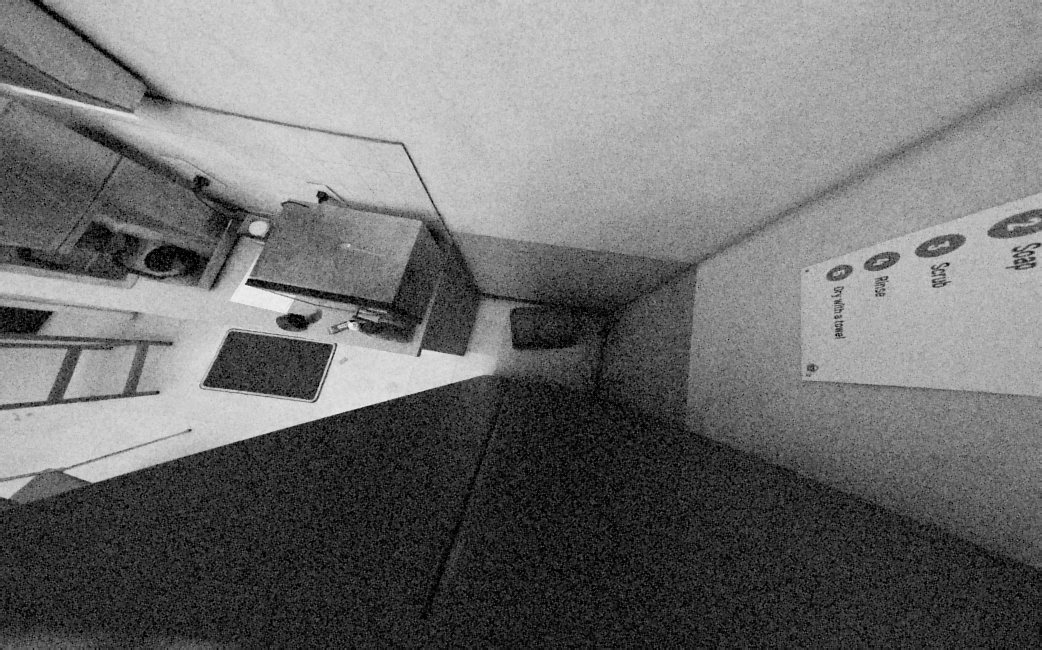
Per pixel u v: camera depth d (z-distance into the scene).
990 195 0.419
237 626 0.089
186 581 0.101
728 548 0.184
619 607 0.120
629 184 0.659
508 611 0.108
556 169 0.650
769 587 0.157
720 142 0.525
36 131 0.766
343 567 0.115
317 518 0.140
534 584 0.122
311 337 1.060
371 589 0.107
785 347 0.603
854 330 0.494
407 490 0.178
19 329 2.012
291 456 0.201
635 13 0.379
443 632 0.094
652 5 0.372
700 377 0.838
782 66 0.414
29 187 0.762
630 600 0.125
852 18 0.371
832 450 0.493
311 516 0.141
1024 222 0.386
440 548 0.134
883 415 0.446
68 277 1.143
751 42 0.393
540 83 0.472
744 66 0.416
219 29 0.512
